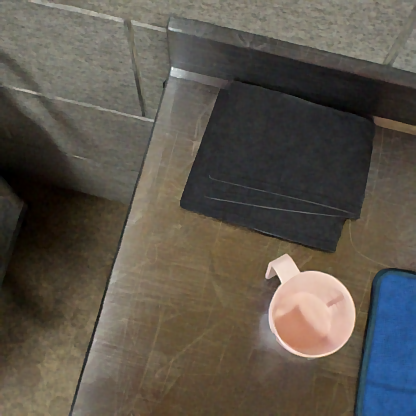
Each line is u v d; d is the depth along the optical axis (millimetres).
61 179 1612
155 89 966
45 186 1693
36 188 1691
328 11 670
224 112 811
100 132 1207
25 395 1560
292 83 789
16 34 902
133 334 753
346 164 791
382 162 808
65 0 782
